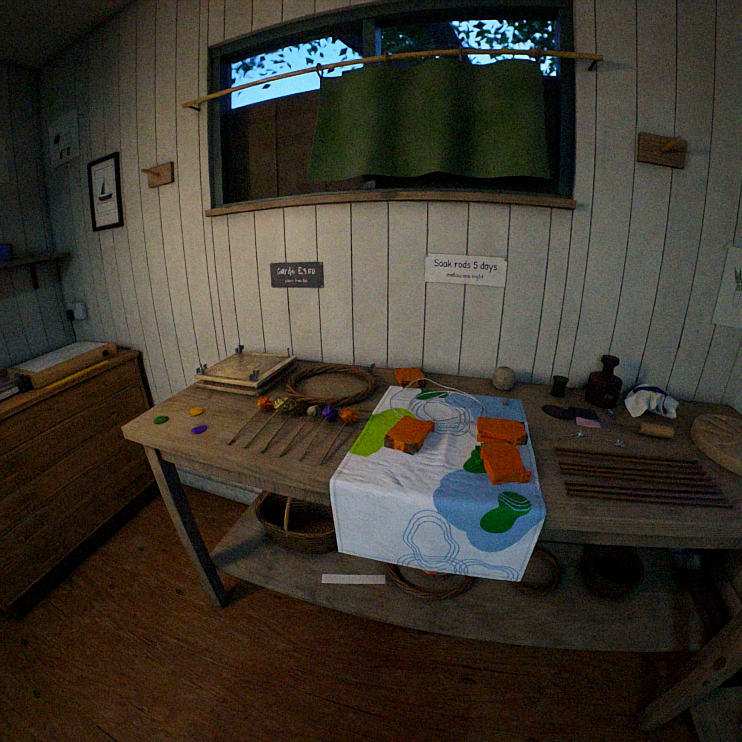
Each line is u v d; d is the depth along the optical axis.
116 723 0.648
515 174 0.759
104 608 1.002
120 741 0.606
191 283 1.252
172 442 0.721
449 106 0.726
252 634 1.014
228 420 0.821
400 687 0.861
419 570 1.064
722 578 0.959
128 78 0.970
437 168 0.787
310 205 1.019
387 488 0.597
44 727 0.573
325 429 0.789
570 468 0.623
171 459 0.815
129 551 1.284
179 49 0.886
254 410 0.872
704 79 0.557
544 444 0.715
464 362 1.083
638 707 0.684
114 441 1.350
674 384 0.902
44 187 1.287
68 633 0.869
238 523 1.256
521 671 0.874
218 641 0.972
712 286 0.762
